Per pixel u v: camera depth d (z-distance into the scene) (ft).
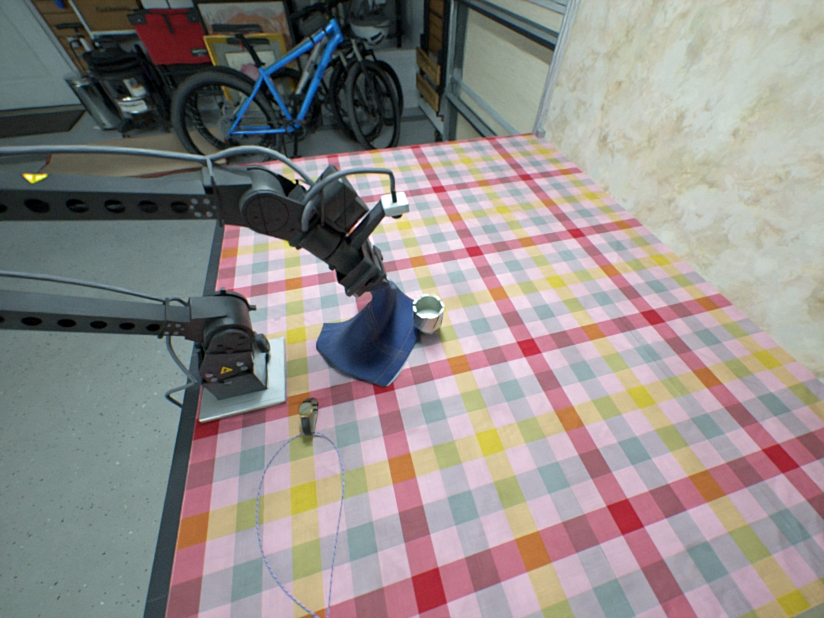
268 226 1.286
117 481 3.801
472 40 6.474
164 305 1.494
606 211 3.306
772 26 2.017
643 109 2.929
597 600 1.439
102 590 3.202
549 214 3.255
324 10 6.832
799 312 2.172
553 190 3.535
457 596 1.439
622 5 2.920
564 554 1.540
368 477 1.731
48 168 7.580
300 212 1.312
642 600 1.442
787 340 2.264
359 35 6.408
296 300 2.490
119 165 7.864
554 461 1.798
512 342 2.286
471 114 7.053
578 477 1.750
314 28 6.485
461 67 7.094
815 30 1.851
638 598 1.446
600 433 1.900
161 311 1.463
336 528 1.587
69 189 0.976
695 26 2.411
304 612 1.397
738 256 2.447
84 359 4.793
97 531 3.498
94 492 3.726
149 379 4.613
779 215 2.169
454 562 1.513
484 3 5.734
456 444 1.845
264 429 1.878
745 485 1.741
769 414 1.991
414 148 4.086
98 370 4.686
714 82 2.368
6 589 3.193
